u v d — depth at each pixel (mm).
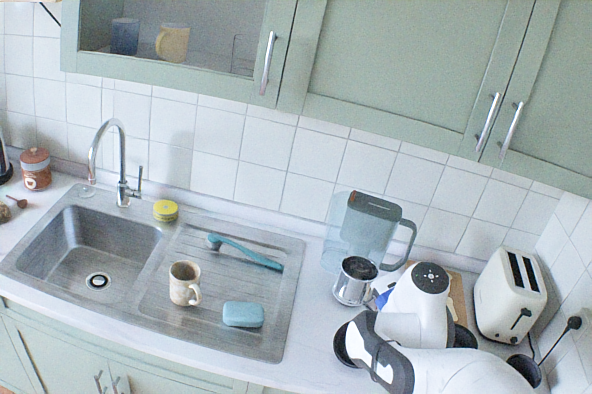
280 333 1064
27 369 1232
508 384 379
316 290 1225
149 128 1321
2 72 1260
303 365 996
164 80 910
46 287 997
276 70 871
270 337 1049
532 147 883
